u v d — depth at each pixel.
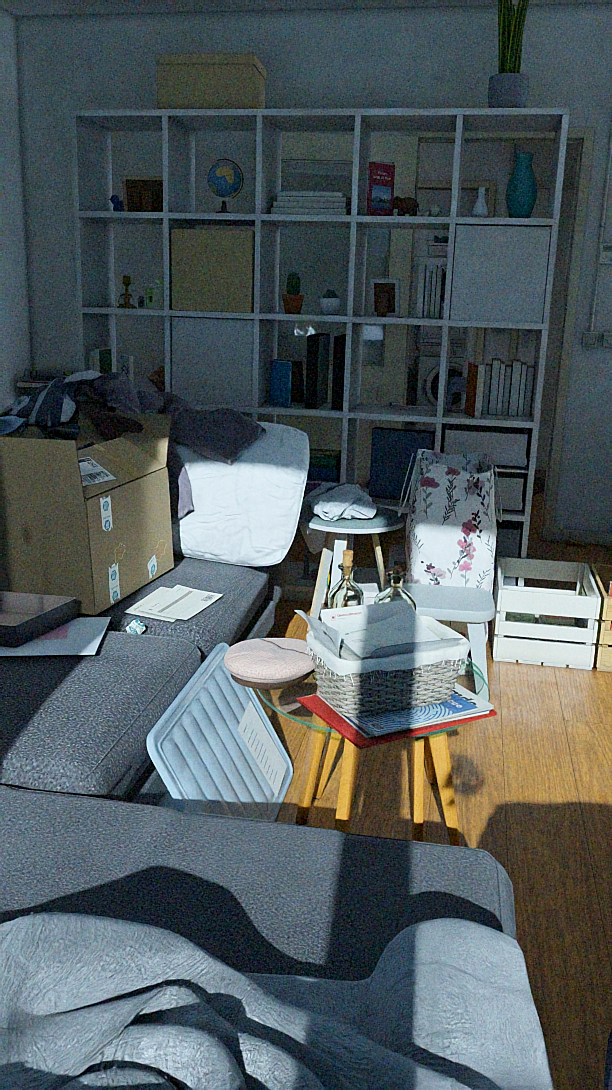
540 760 2.612
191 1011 0.922
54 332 5.228
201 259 3.595
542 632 3.262
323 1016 0.952
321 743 2.146
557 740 2.734
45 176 5.012
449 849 1.475
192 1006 0.929
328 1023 0.936
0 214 4.835
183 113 3.471
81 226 3.669
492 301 3.459
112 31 4.758
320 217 3.476
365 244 3.764
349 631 1.831
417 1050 0.961
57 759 1.697
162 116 3.488
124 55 4.777
